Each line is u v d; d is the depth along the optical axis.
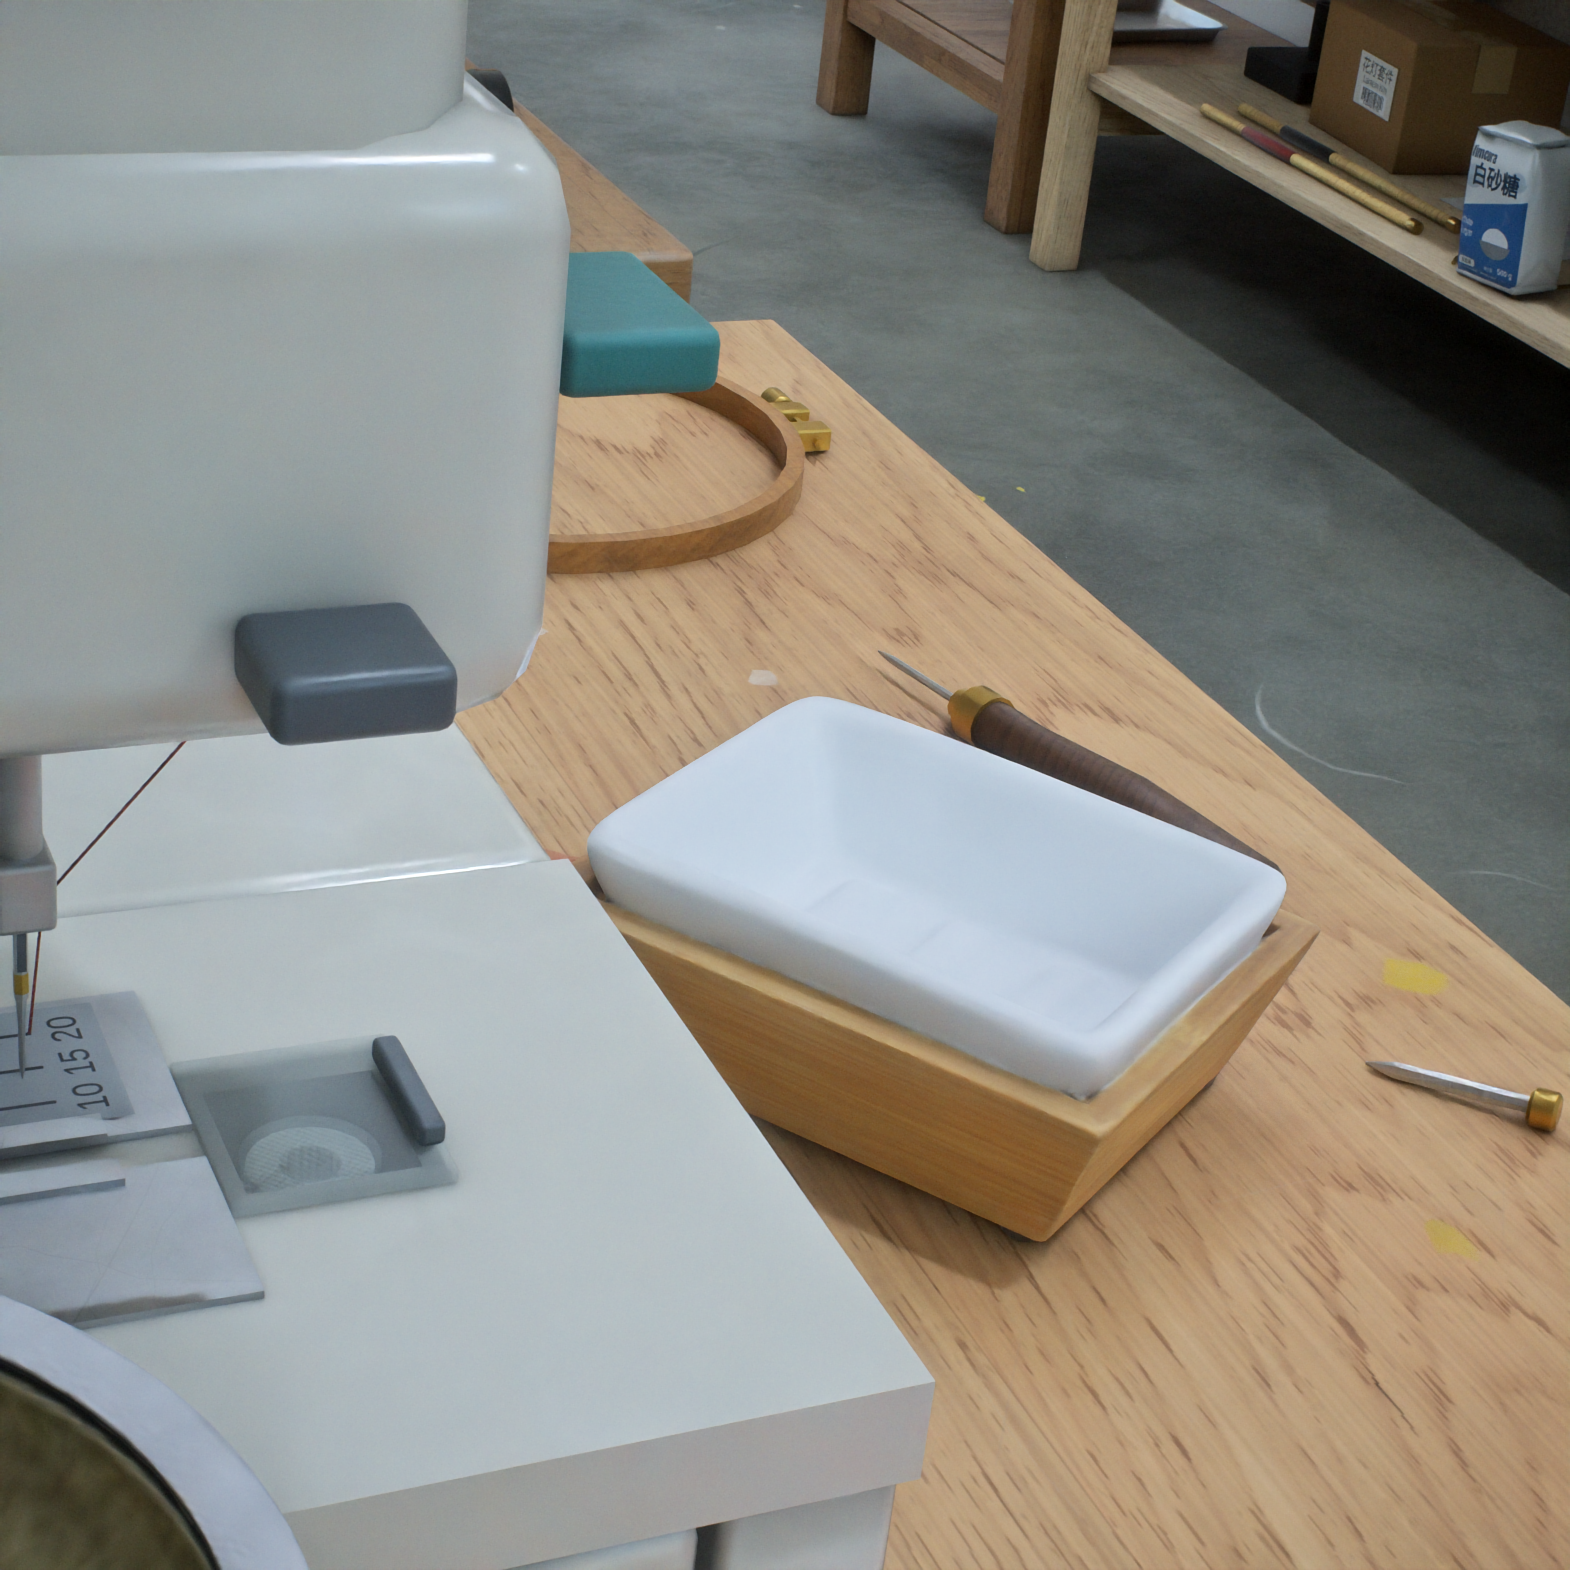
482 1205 0.410
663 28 4.450
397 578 0.325
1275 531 2.924
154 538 0.311
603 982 0.465
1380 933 0.667
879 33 3.971
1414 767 2.489
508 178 0.312
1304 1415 0.514
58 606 0.310
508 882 0.489
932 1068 0.531
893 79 4.326
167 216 0.297
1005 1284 0.538
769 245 3.566
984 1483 0.489
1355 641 2.707
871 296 3.436
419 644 0.313
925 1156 0.548
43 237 0.292
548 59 4.221
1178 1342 0.528
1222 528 2.916
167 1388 0.233
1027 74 3.614
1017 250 3.653
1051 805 0.601
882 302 3.421
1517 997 0.648
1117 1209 0.562
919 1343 0.520
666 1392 0.379
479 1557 0.368
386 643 0.312
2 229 0.291
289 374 0.309
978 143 4.067
